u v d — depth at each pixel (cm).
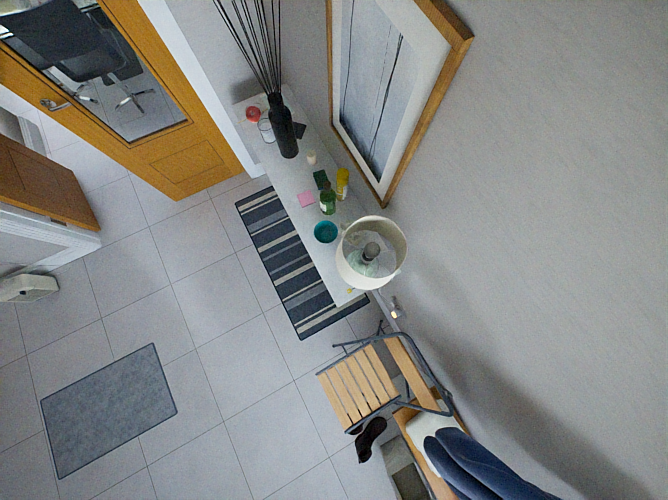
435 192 58.5
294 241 202.0
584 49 24.6
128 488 160.0
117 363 177.3
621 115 24.5
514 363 62.7
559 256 37.6
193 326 185.0
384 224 79.4
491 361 73.3
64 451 163.7
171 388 174.6
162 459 164.2
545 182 34.2
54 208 170.0
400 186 72.7
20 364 176.6
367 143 76.5
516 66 30.7
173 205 208.3
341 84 73.3
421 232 74.5
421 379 107.3
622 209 27.9
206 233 202.8
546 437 65.7
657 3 19.7
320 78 88.4
